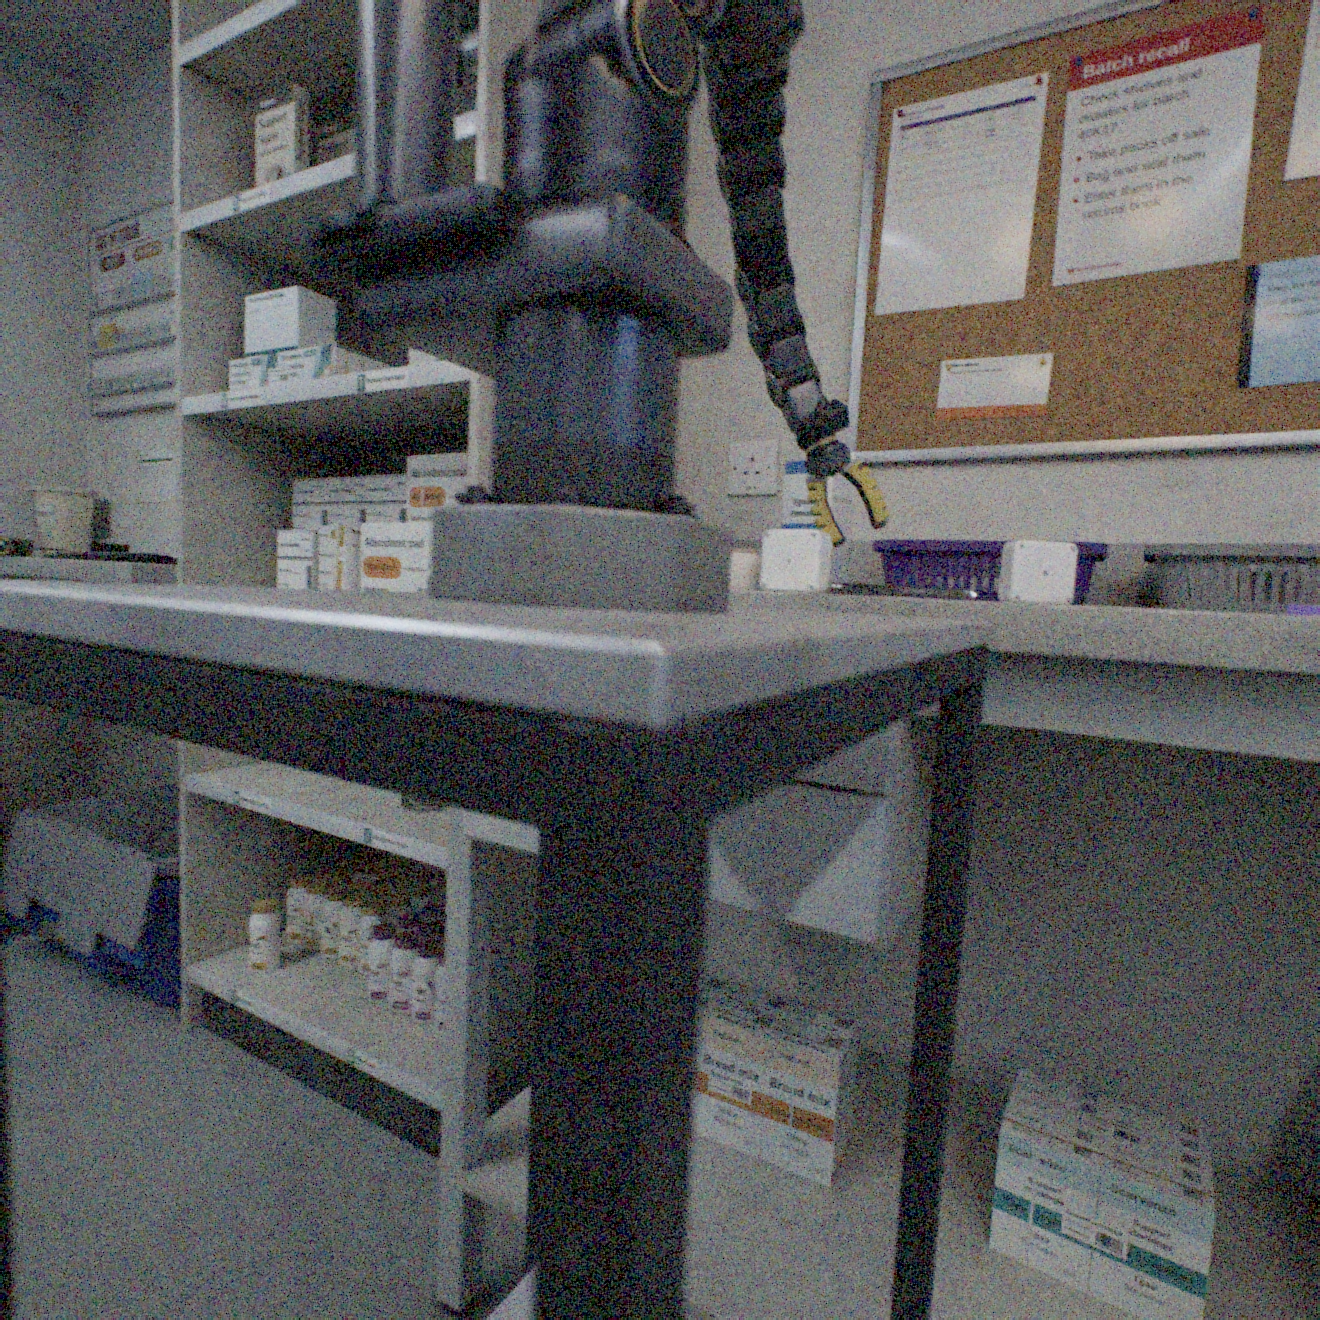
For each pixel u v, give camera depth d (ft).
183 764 4.800
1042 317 3.513
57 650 0.832
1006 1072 3.801
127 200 7.259
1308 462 3.106
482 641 0.523
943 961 1.777
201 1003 5.023
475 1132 3.106
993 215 3.587
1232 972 3.322
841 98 3.940
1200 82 3.178
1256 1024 3.291
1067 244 3.444
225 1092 4.425
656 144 1.224
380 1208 3.666
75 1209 3.571
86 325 7.754
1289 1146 3.258
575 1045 0.502
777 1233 2.844
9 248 7.202
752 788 0.606
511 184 1.241
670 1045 0.509
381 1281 3.286
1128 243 3.331
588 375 1.213
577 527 1.134
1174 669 1.819
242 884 5.199
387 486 4.665
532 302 1.213
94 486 7.849
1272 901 3.241
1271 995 3.259
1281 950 3.235
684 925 0.512
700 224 4.365
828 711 0.762
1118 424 3.390
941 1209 2.996
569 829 0.495
